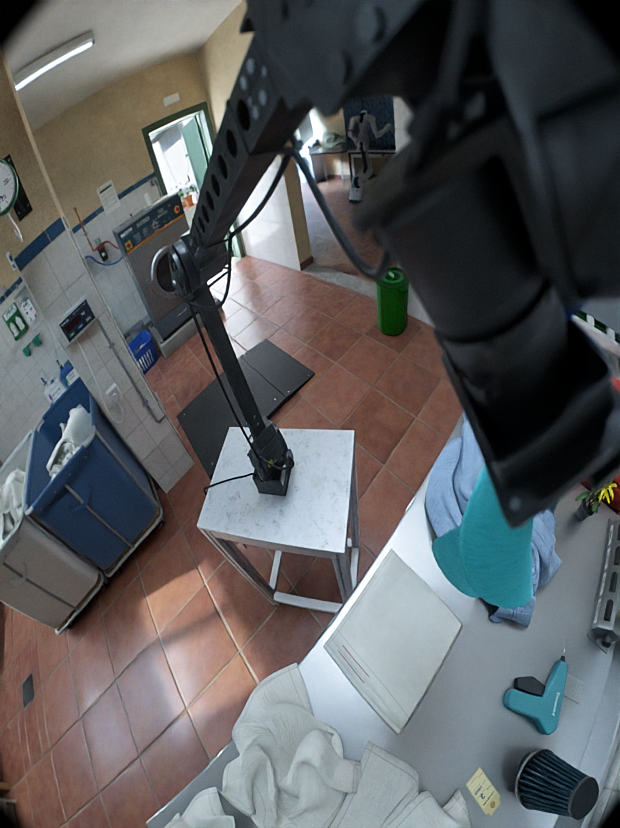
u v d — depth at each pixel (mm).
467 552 206
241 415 2175
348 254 145
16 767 799
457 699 403
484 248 63
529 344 76
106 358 1305
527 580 182
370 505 1593
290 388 2240
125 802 827
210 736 1045
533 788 223
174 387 2703
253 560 1551
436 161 56
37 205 763
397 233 75
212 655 1279
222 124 137
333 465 787
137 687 1201
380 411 1963
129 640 1364
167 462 1867
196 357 2924
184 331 3114
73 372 2855
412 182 64
